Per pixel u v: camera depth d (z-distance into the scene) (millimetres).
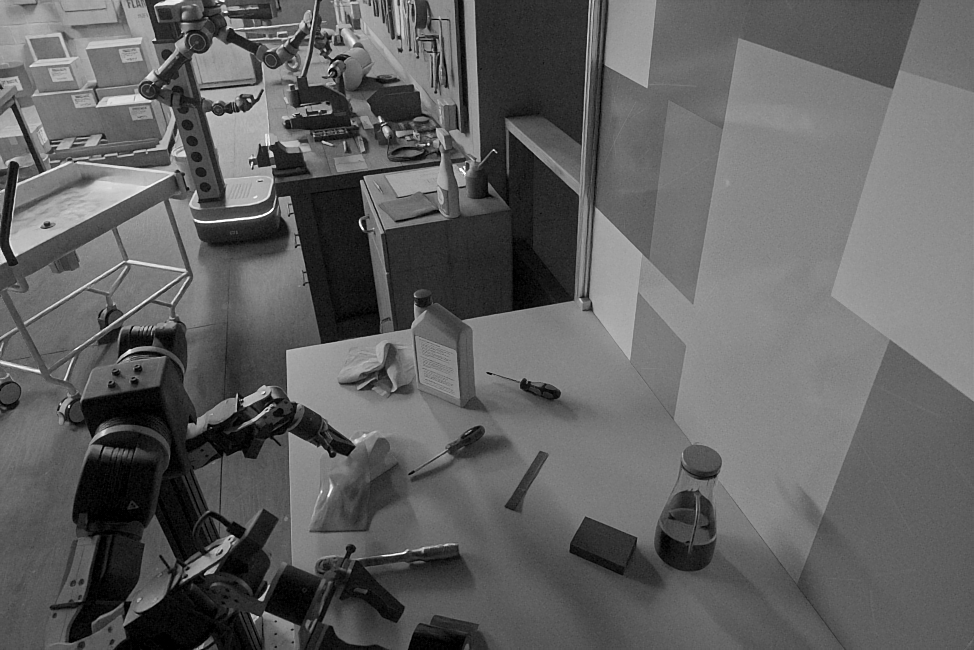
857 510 959
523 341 1754
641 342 1583
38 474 2521
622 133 1490
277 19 7544
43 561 2192
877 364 875
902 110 771
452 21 2446
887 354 855
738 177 1099
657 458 1390
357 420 1518
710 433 1336
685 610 1104
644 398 1549
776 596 1119
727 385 1243
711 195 1186
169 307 3157
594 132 1615
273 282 3678
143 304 2998
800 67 918
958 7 685
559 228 2835
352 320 2996
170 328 1104
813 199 938
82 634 783
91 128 5557
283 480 2456
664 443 1426
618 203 1575
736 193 1112
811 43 891
